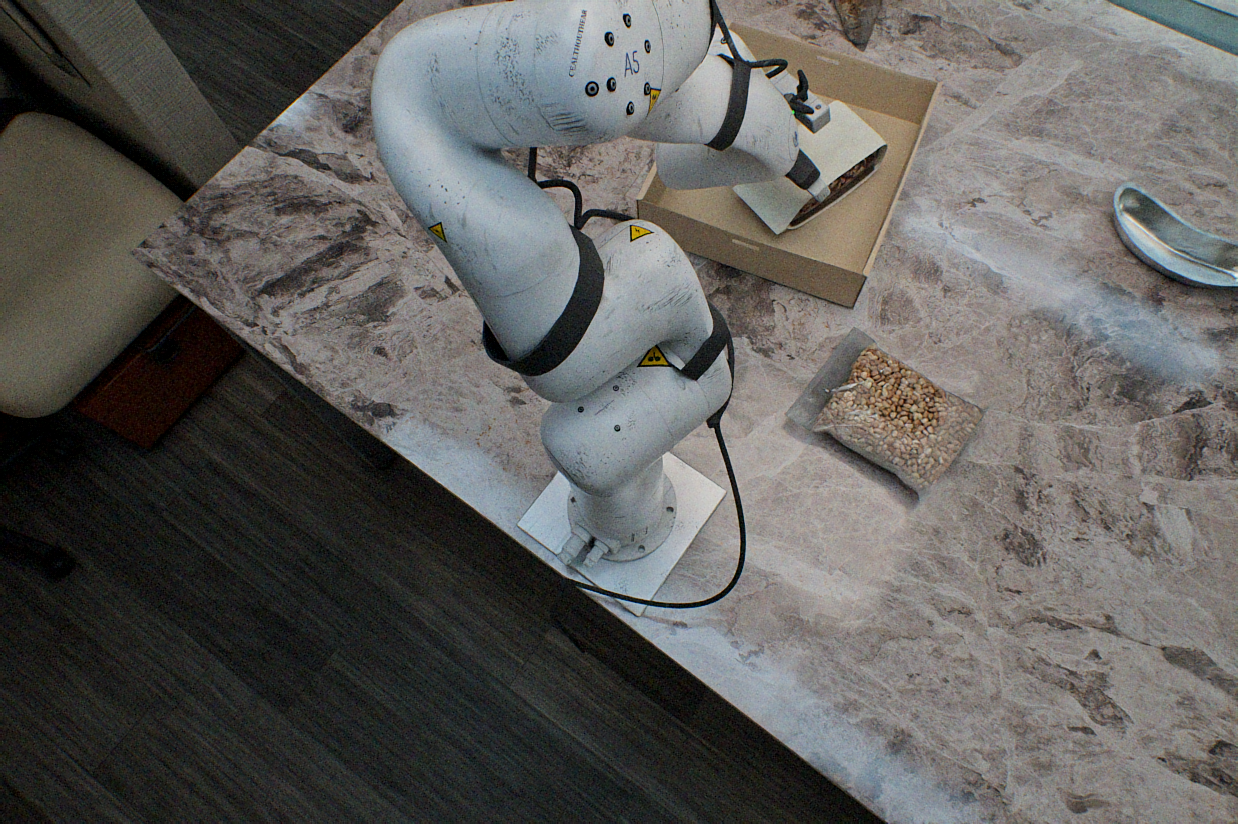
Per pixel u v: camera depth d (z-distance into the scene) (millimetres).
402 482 1949
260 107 2359
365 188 1160
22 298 1603
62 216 1680
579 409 685
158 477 1968
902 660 917
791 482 992
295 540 1905
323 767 1731
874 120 1173
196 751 1748
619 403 685
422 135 531
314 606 1850
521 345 603
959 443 956
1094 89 1190
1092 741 883
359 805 1703
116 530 1924
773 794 1692
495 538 1895
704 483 984
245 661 1812
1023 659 914
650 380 693
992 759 879
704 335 675
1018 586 943
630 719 1749
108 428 1850
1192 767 873
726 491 980
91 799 1722
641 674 1780
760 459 1004
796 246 1103
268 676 1799
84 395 1747
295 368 1063
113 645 1831
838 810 1679
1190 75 1194
